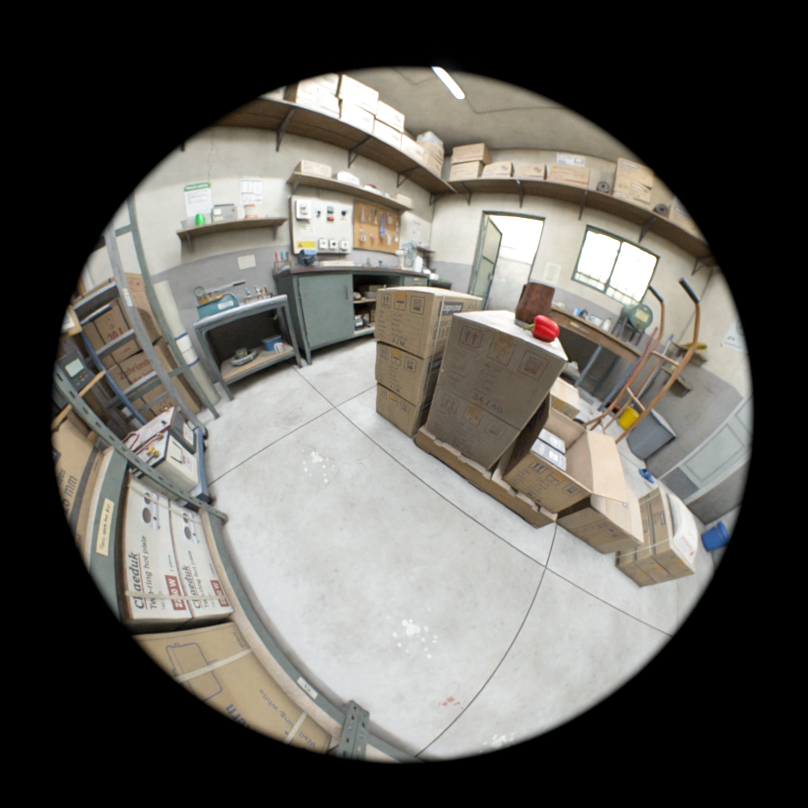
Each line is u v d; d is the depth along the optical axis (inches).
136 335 10.19
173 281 20.02
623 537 12.84
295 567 17.53
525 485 22.95
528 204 40.54
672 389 25.88
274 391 46.13
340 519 24.15
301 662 7.75
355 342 76.78
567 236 39.60
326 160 24.27
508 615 13.61
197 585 6.70
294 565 17.71
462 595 16.69
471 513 26.27
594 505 16.88
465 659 9.61
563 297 58.31
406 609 15.36
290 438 34.52
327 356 64.50
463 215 63.38
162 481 9.65
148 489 7.67
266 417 38.17
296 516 23.22
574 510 24.93
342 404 44.11
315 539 21.20
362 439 36.49
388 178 42.43
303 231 39.32
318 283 43.10
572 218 32.33
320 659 8.71
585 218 28.25
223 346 44.67
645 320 28.24
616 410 55.80
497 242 81.12
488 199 49.70
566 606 12.25
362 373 56.09
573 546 19.70
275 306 38.86
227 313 29.41
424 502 27.59
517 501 24.19
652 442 29.29
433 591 17.29
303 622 12.10
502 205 48.24
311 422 38.60
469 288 91.74
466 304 24.84
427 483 30.27
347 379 52.89
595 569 15.24
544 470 19.58
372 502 26.90
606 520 15.07
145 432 13.53
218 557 11.95
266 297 47.18
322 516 24.04
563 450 25.96
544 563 18.62
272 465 29.14
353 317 61.22
